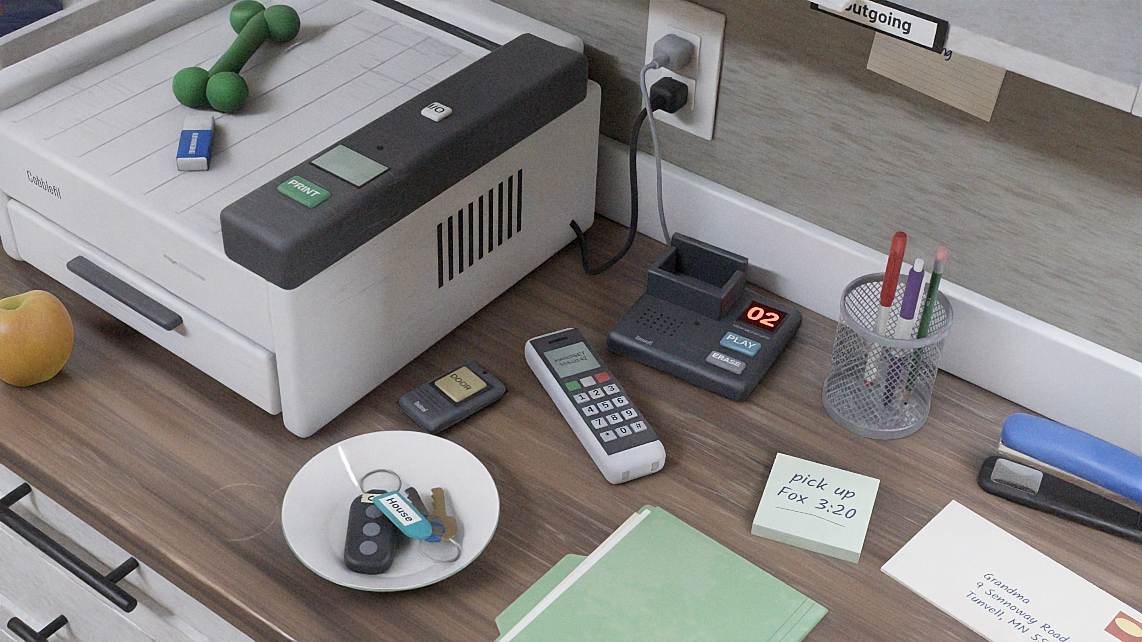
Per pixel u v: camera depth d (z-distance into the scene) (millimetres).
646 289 1218
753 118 1199
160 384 1147
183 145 1114
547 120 1180
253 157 1128
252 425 1116
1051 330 1116
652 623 979
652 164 1272
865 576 1021
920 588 1011
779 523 1042
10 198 1210
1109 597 1010
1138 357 1093
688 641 968
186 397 1137
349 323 1077
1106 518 1060
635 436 1083
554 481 1081
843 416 1131
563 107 1191
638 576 1009
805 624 982
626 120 1284
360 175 1047
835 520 1046
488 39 1239
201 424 1114
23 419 1112
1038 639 980
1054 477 1091
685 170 1266
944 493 1085
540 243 1252
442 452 1064
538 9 1281
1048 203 1074
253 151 1134
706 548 1031
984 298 1143
